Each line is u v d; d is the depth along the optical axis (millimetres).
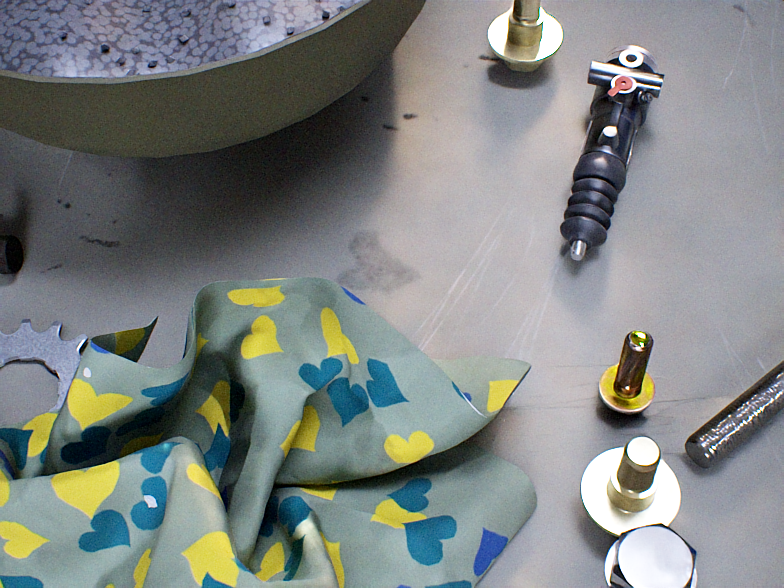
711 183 499
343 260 485
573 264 479
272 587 338
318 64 442
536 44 529
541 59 525
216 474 416
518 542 412
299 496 396
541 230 489
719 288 469
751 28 551
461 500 404
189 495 358
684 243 482
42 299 482
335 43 437
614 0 566
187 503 356
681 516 415
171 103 429
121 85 413
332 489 421
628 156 492
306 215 500
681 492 420
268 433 394
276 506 402
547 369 451
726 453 419
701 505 417
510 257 482
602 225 474
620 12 561
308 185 509
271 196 507
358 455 411
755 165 504
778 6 558
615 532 396
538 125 523
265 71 427
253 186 510
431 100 534
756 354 451
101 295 481
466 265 481
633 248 482
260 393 402
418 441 401
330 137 525
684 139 514
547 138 518
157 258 491
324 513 398
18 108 442
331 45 436
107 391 383
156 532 371
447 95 536
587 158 484
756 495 418
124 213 505
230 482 403
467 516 398
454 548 393
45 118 445
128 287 483
